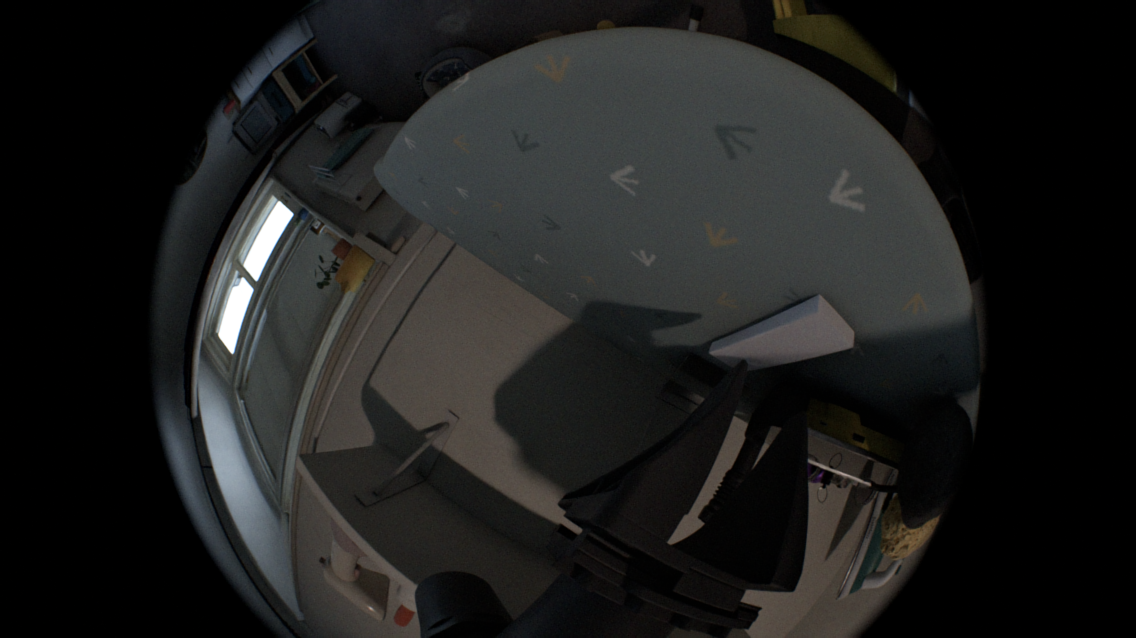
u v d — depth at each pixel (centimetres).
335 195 95.7
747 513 7.6
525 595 19.8
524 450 34.8
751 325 12.3
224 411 61.0
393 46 51.9
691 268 11.6
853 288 5.6
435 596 7.9
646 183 8.5
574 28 42.7
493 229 19.6
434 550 20.2
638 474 6.1
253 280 93.5
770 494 7.1
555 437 35.1
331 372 38.9
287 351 85.4
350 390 37.4
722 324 14.2
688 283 12.8
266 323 91.3
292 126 70.2
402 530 20.0
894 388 6.0
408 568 15.2
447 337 39.1
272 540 37.3
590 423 35.4
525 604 18.2
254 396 79.7
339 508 15.8
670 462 6.3
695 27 27.1
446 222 23.4
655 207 9.4
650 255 12.6
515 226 17.3
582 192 10.9
